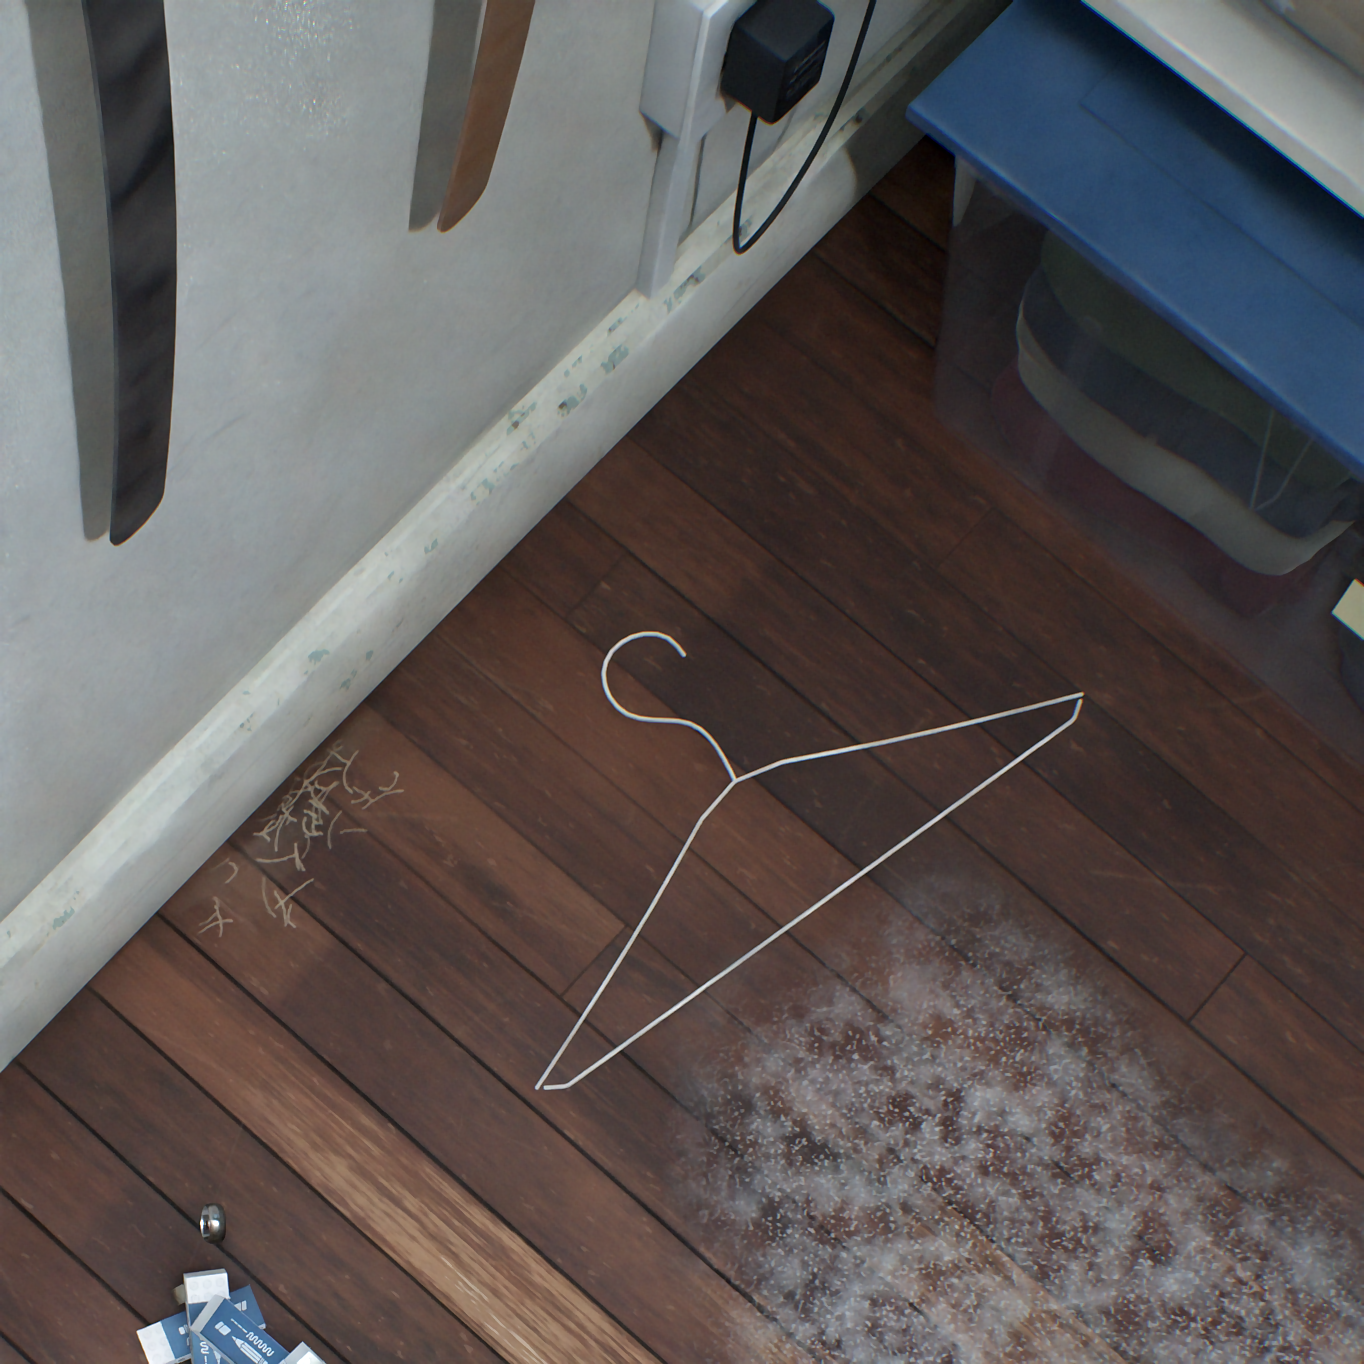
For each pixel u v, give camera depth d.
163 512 1.386
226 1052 1.735
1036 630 1.799
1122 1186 1.715
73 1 0.997
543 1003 1.742
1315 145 1.387
